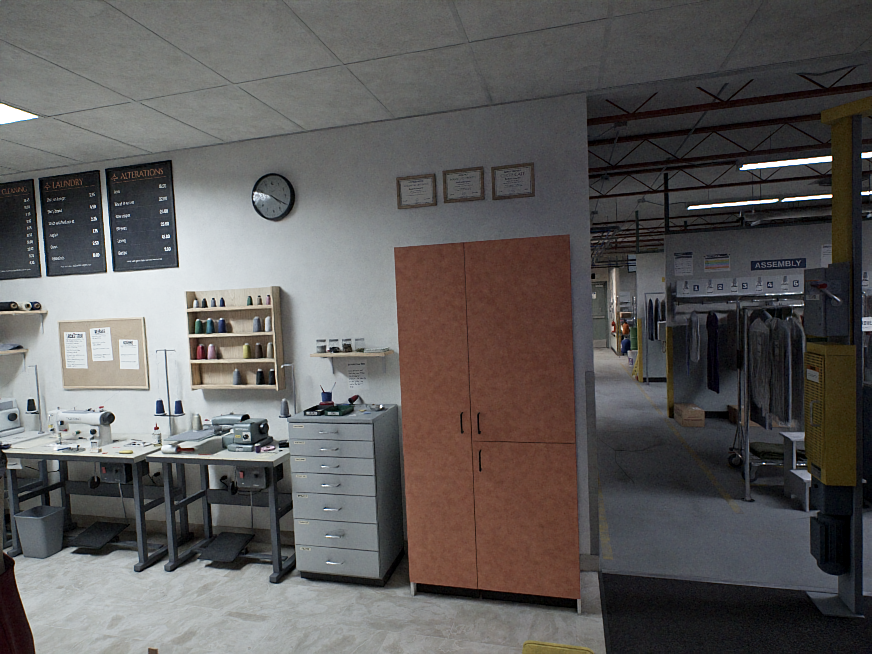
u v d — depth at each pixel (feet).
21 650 3.730
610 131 16.222
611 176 21.808
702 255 21.811
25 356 13.666
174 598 9.863
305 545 10.151
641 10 7.010
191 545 12.100
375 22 7.020
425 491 9.325
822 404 8.325
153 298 12.510
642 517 12.543
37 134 10.664
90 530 12.301
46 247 13.225
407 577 10.253
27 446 11.939
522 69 8.641
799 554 10.474
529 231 10.137
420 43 7.636
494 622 8.692
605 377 34.577
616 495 14.001
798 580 9.543
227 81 8.591
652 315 29.956
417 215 10.698
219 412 12.222
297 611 9.260
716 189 26.142
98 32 6.966
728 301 20.655
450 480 9.192
